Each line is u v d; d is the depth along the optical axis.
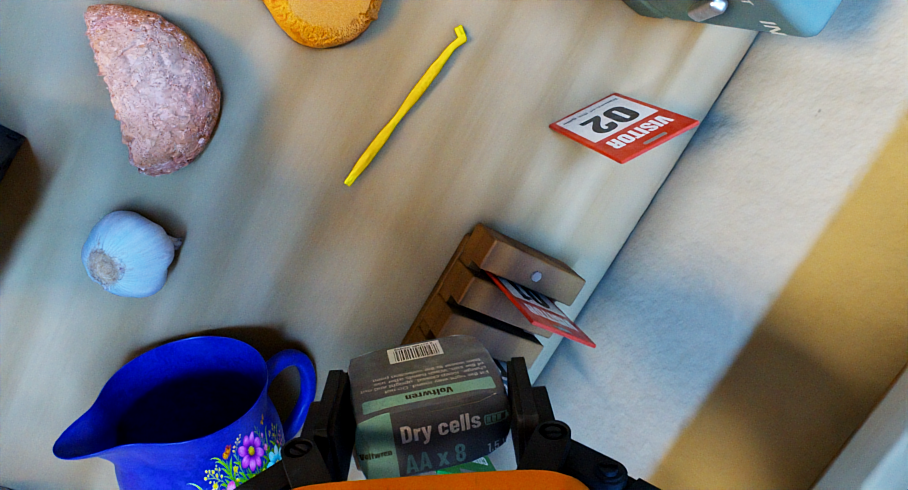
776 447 0.357
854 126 0.389
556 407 0.512
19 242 0.348
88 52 0.323
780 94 0.443
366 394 0.238
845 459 0.282
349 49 0.370
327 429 0.212
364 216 0.417
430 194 0.428
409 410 0.224
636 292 0.487
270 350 0.433
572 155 0.456
